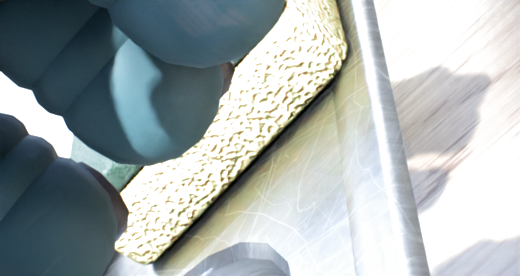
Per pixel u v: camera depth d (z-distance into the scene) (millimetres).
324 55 316
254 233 308
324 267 267
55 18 80
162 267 345
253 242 305
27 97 463
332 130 305
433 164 259
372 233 255
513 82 251
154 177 332
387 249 246
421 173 261
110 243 91
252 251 307
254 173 330
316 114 318
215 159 330
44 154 90
